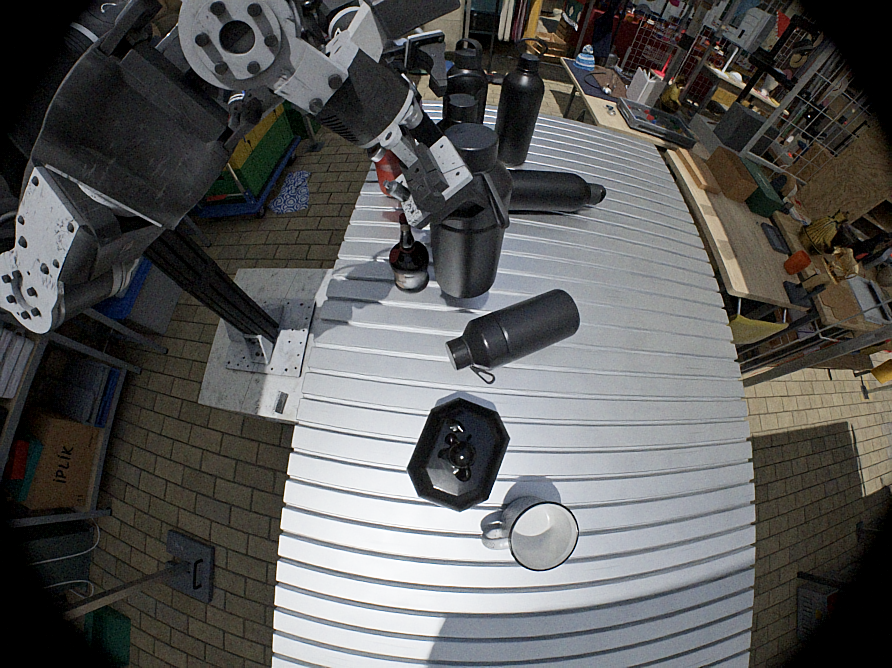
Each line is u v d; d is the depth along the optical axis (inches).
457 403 14.25
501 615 12.68
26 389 21.19
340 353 18.31
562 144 28.35
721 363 18.88
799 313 46.56
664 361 18.82
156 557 31.38
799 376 49.33
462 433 13.34
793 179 26.01
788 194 29.32
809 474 39.26
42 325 3.94
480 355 15.98
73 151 2.80
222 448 40.97
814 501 36.71
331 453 15.90
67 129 2.43
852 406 45.63
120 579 28.23
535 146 28.03
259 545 35.34
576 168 26.68
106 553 29.47
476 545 14.18
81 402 32.05
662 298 20.96
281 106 55.08
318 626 11.60
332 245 57.41
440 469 12.66
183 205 5.04
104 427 34.60
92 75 2.23
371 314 19.43
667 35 66.35
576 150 28.09
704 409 17.39
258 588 32.35
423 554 13.89
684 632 11.17
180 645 25.48
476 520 14.76
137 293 39.19
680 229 24.52
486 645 11.61
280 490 39.32
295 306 30.94
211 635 27.43
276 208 60.50
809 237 25.07
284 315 30.47
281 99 4.97
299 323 30.17
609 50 75.17
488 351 15.71
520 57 17.23
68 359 36.61
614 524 14.53
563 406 17.48
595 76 43.28
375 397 17.34
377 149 6.82
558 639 11.65
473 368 17.28
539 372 18.30
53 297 3.77
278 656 10.50
